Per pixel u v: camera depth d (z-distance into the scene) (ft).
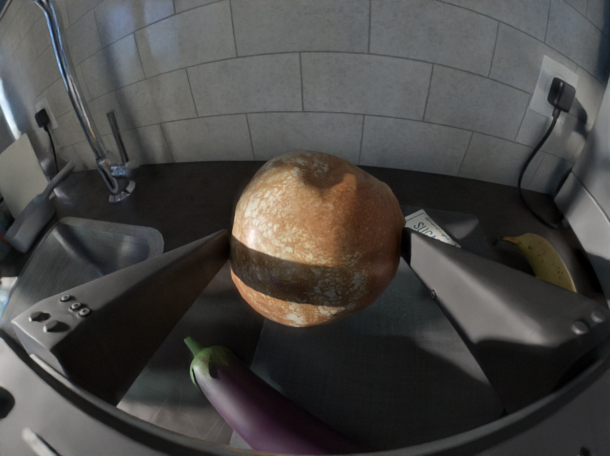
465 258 0.222
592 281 0.488
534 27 0.382
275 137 0.991
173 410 0.392
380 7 0.541
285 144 1.011
